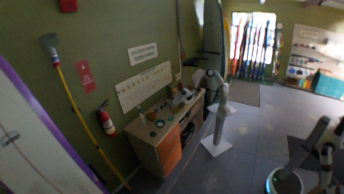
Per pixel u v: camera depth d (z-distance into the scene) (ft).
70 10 2.231
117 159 4.832
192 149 7.100
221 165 5.900
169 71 6.735
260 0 9.786
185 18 7.030
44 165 1.608
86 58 3.117
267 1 10.062
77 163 2.250
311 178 3.720
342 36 6.217
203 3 8.800
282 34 10.850
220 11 7.391
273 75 12.763
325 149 1.775
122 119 4.760
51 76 2.395
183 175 5.719
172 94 6.982
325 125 2.101
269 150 5.997
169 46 6.334
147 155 4.883
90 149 3.704
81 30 2.759
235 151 6.495
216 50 8.913
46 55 2.174
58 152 1.891
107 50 3.629
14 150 1.170
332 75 7.965
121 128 4.790
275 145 6.170
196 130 7.910
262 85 13.196
